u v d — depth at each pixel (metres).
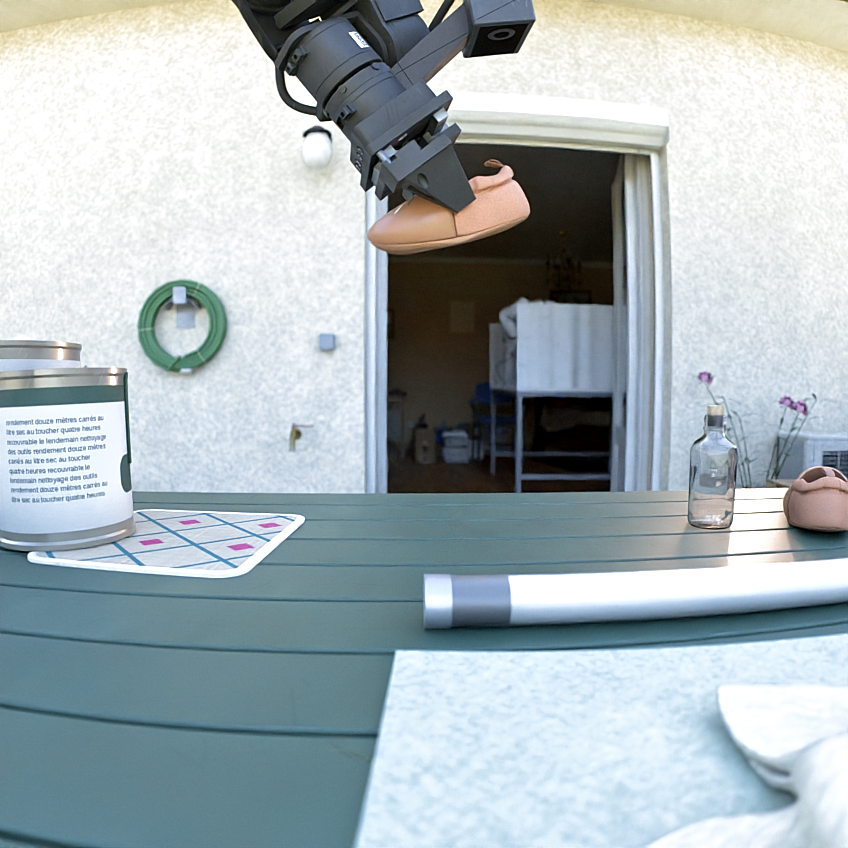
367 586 0.358
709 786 0.156
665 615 0.290
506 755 0.181
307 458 2.764
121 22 2.553
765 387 2.787
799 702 0.177
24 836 0.132
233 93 2.609
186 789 0.162
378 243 0.444
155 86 2.593
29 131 2.589
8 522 0.397
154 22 2.560
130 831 0.140
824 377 2.791
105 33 2.556
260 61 2.598
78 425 0.404
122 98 2.592
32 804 0.144
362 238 2.686
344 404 2.747
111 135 2.608
